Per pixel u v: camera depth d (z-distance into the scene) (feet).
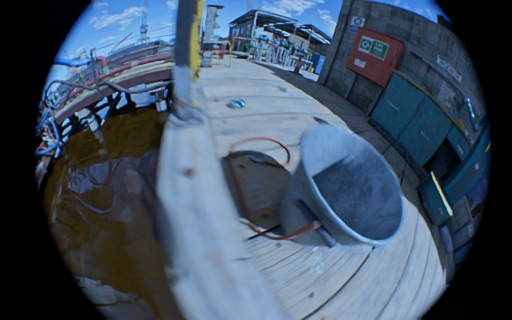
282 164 1.767
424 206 1.451
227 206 0.748
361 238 0.357
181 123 1.178
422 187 1.749
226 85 3.723
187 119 1.239
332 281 0.737
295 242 1.034
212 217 0.671
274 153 1.890
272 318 0.285
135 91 5.489
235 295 0.374
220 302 0.325
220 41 4.796
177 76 0.876
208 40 4.734
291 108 3.260
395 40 2.173
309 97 4.521
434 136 1.735
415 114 2.366
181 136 1.085
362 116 5.066
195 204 0.698
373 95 5.132
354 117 4.403
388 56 2.937
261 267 0.839
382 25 2.610
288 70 9.829
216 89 3.351
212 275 0.432
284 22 17.499
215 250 0.538
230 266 0.492
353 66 4.858
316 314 0.469
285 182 1.562
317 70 14.048
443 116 1.213
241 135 2.041
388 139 3.777
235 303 0.337
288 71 9.243
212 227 0.628
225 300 0.340
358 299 0.503
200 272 0.425
